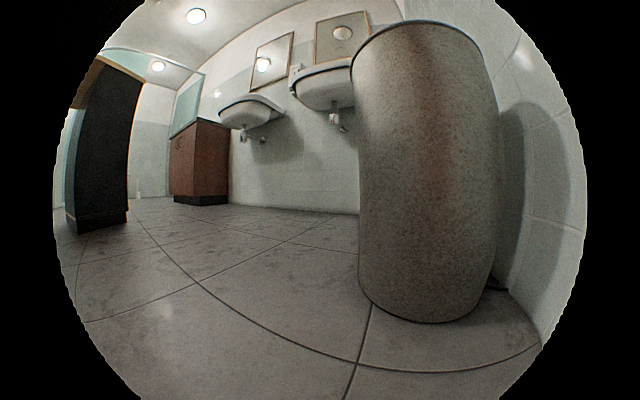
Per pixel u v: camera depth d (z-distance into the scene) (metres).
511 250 0.176
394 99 0.164
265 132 1.324
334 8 0.928
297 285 0.273
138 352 0.057
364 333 0.162
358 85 0.222
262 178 1.371
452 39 0.103
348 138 1.038
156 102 2.031
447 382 0.065
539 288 0.075
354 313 0.201
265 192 1.368
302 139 1.180
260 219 0.851
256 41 1.334
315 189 1.169
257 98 0.929
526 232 0.141
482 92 0.111
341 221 0.844
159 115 2.185
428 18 0.346
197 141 1.203
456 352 0.098
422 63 0.130
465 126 0.123
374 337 0.153
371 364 0.115
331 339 0.155
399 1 0.592
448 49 0.109
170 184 1.524
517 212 0.172
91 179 0.270
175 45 1.188
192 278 0.248
